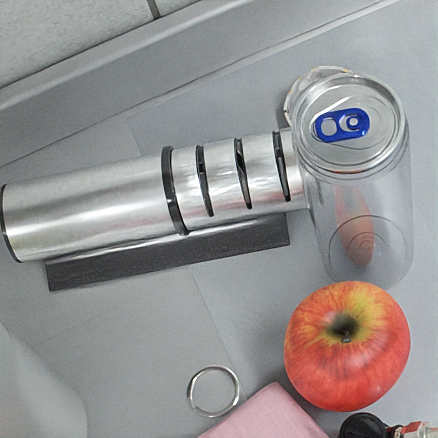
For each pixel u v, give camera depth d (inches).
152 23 25.49
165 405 24.00
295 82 26.72
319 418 23.70
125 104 26.98
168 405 24.00
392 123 19.65
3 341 24.80
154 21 25.52
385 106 19.83
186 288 25.16
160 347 24.58
